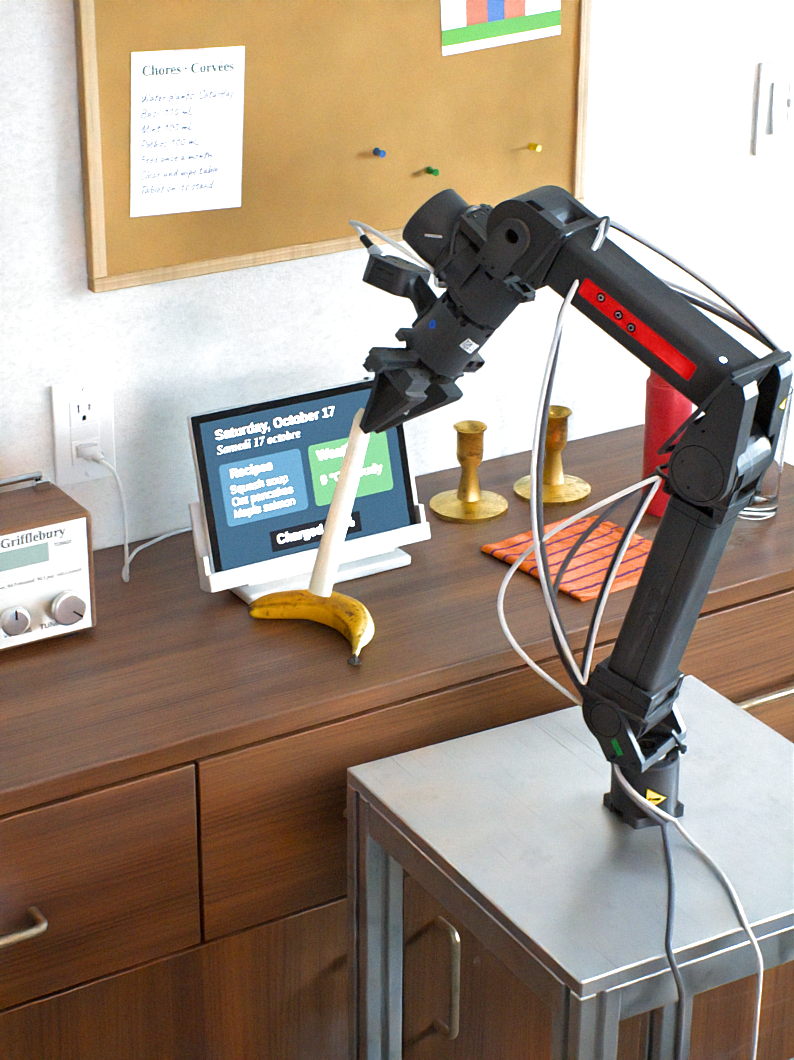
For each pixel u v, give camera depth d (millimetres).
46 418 2361
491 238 1879
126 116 2277
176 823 2078
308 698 2127
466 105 2495
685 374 1823
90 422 2383
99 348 2366
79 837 2024
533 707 2272
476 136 2517
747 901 1891
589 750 2130
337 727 2142
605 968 1799
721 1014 2604
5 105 2216
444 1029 2337
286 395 2340
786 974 2643
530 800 2043
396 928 2146
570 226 1857
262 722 2091
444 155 2502
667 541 1885
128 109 2275
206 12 2285
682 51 2649
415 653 2216
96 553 2435
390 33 2410
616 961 1809
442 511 2529
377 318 2545
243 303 2443
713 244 2780
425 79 2454
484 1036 2401
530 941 1843
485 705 2236
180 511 2492
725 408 1791
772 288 2859
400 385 1946
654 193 2701
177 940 2127
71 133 2265
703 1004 2580
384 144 2455
